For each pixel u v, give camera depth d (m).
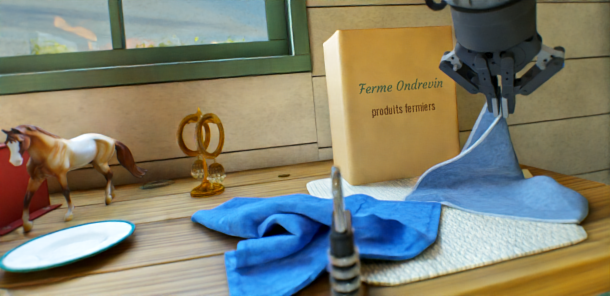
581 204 0.337
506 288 0.237
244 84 0.741
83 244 0.364
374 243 0.307
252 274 0.275
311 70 0.761
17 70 0.701
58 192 0.663
